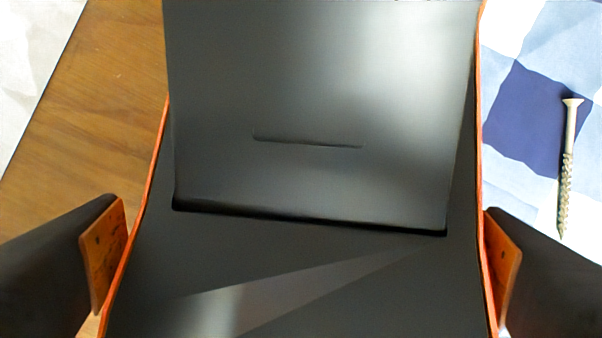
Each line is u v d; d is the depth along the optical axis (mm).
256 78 93
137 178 199
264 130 98
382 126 93
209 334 97
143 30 200
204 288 100
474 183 99
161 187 107
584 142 202
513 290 94
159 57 200
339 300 96
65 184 198
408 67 88
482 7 110
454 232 97
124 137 199
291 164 99
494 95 201
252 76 93
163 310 99
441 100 89
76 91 199
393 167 95
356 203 100
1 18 197
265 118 96
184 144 101
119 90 199
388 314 94
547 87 202
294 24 88
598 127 202
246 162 100
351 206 100
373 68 89
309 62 90
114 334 99
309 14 87
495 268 101
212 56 93
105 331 100
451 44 85
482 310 92
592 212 201
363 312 95
